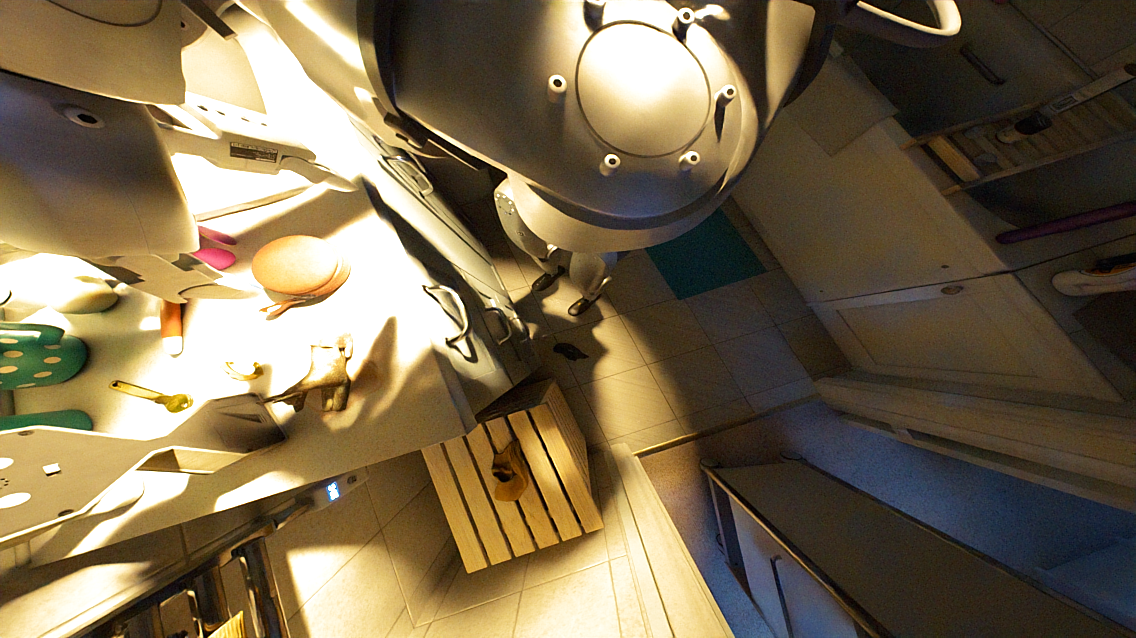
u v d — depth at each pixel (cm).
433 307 35.1
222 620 27.2
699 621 38.2
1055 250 60.8
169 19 6.6
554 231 8.6
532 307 114.6
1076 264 60.1
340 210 30.5
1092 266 60.0
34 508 13.9
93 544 23.9
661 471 102.3
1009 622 41.6
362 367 27.0
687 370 109.7
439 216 61.7
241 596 33.8
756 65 6.3
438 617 51.6
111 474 16.4
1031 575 96.0
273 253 26.0
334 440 25.7
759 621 93.1
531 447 56.5
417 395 26.5
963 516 99.6
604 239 7.8
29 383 24.7
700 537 98.0
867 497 72.6
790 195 97.4
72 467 15.6
